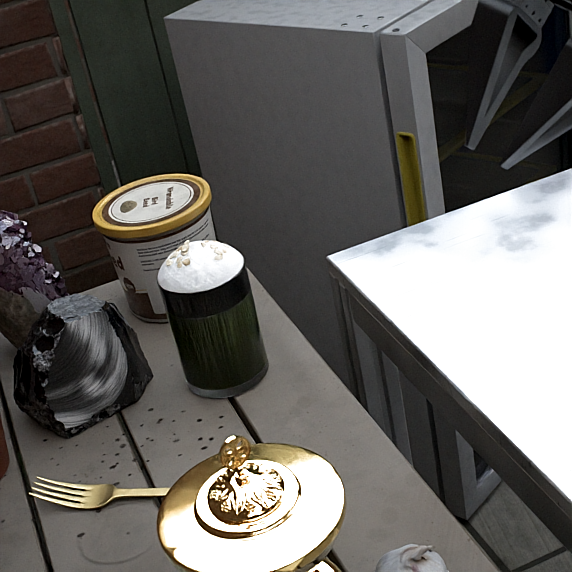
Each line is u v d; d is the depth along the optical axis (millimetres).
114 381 881
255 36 1466
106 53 1862
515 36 566
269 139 1559
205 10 1563
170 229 948
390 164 1422
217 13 1536
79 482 823
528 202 1004
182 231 960
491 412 746
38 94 1845
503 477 757
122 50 1870
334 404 848
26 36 1793
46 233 1965
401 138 1388
